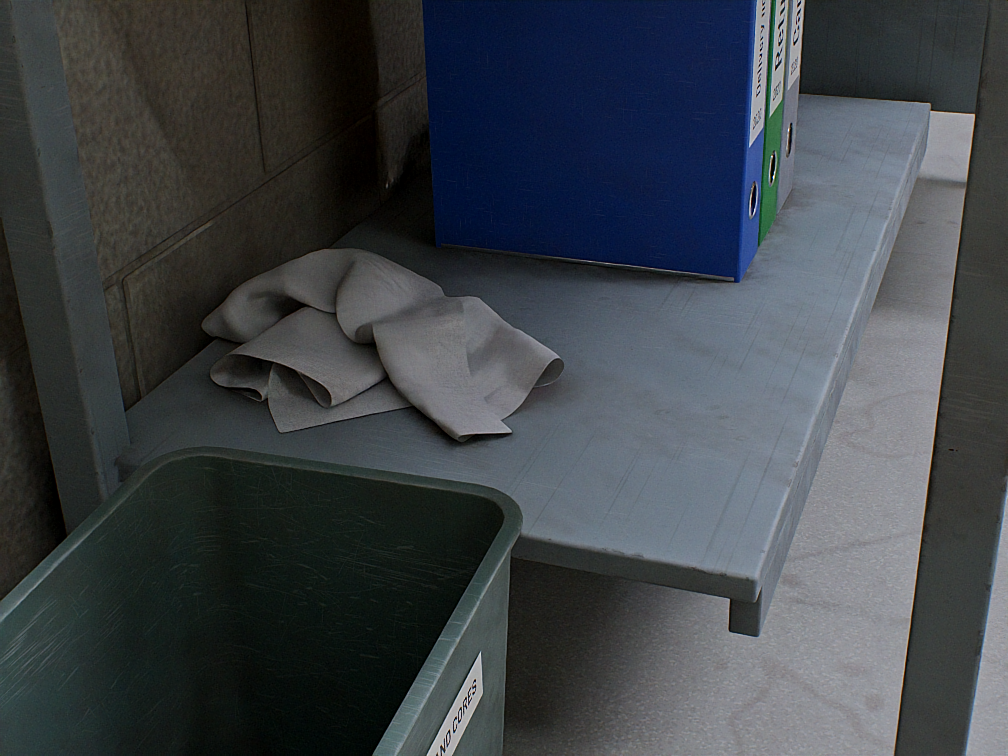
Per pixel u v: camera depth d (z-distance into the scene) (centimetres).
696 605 127.7
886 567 132.0
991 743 110.9
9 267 95.8
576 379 107.1
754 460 95.9
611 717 114.8
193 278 117.5
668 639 123.5
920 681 80.7
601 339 113.0
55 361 93.5
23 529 101.0
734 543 87.2
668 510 90.7
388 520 80.9
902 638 122.7
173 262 114.4
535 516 90.5
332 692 87.7
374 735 88.1
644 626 125.2
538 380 106.8
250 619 87.3
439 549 80.7
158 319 113.5
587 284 122.7
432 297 117.2
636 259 124.5
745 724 113.6
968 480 74.1
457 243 130.2
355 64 139.8
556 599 129.1
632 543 87.5
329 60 134.6
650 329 114.4
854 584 129.8
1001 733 111.8
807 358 109.1
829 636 123.2
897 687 117.0
